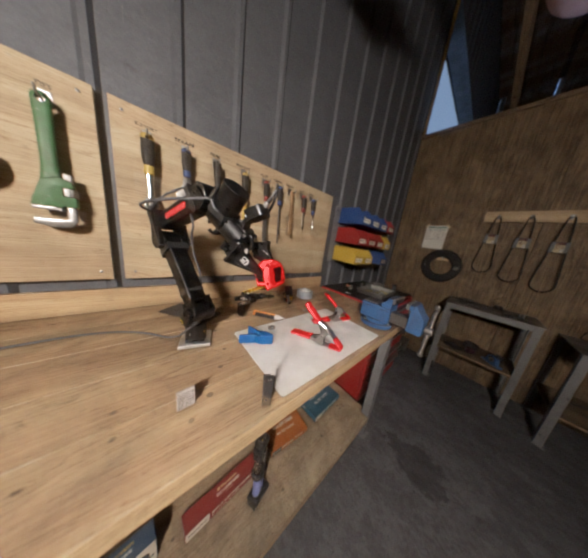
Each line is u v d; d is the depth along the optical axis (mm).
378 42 1279
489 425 1392
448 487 973
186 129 676
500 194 1690
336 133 1235
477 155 1794
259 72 822
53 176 480
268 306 917
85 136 528
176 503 677
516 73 1313
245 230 406
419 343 2273
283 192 1031
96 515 213
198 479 280
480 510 900
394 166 1908
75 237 564
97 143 546
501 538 816
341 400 1234
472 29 2358
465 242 1895
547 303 1519
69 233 555
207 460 282
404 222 2337
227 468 798
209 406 362
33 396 334
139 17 560
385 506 866
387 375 1795
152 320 640
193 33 648
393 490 929
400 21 1377
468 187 1856
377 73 1355
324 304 1070
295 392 424
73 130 512
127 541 532
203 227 800
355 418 1118
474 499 939
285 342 617
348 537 757
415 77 1730
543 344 1545
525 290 1605
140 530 554
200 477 281
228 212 388
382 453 1092
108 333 537
